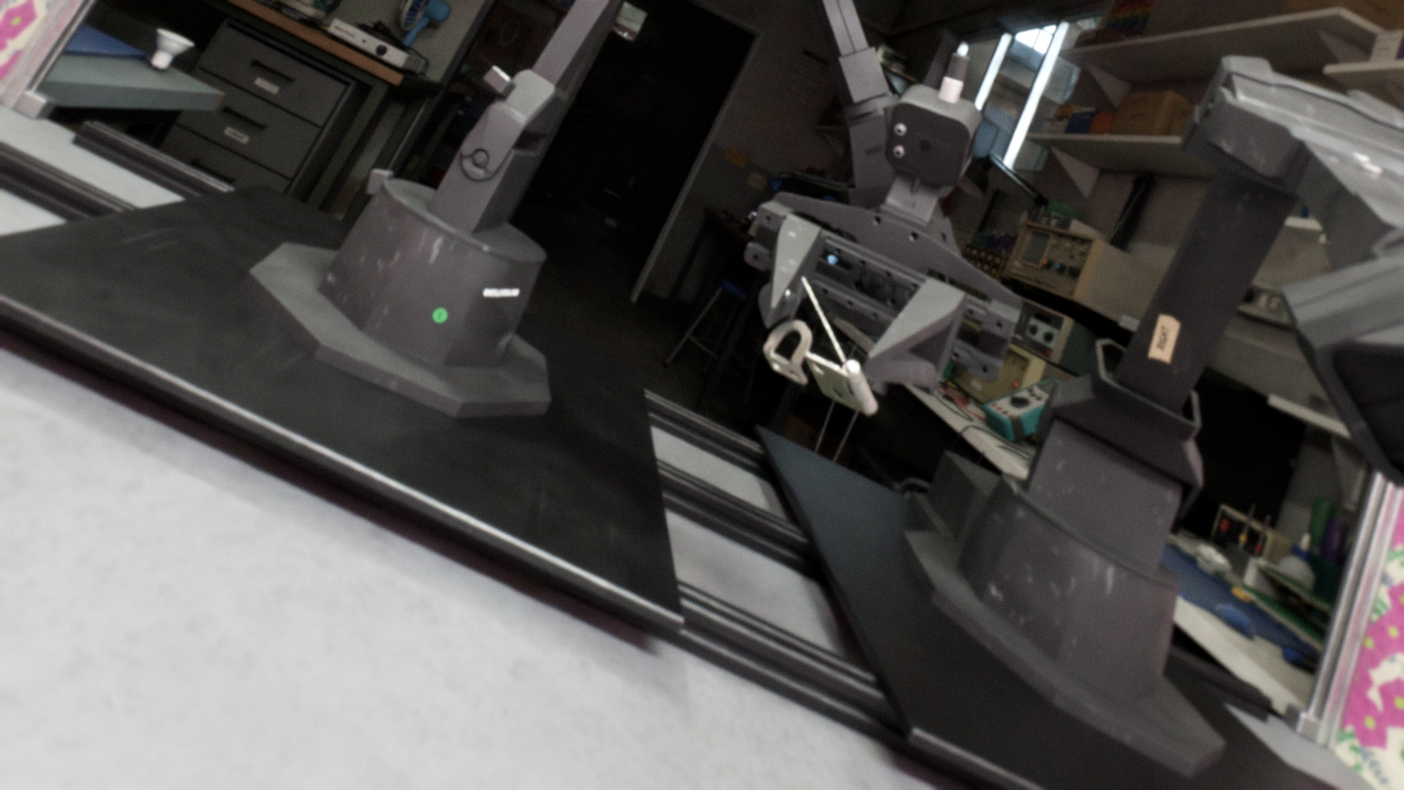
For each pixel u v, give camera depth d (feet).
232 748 0.772
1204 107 1.583
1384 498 2.538
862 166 1.829
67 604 0.835
